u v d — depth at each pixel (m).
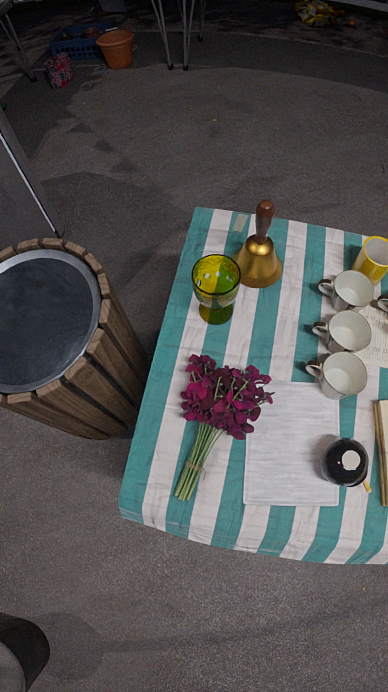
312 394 0.711
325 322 0.764
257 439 0.687
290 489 0.652
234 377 0.637
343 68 2.315
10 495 1.366
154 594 1.226
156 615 1.198
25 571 1.259
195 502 0.654
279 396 0.713
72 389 0.842
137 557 1.277
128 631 1.177
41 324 1.187
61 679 1.103
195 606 1.206
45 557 1.279
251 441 0.686
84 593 1.230
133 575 1.253
